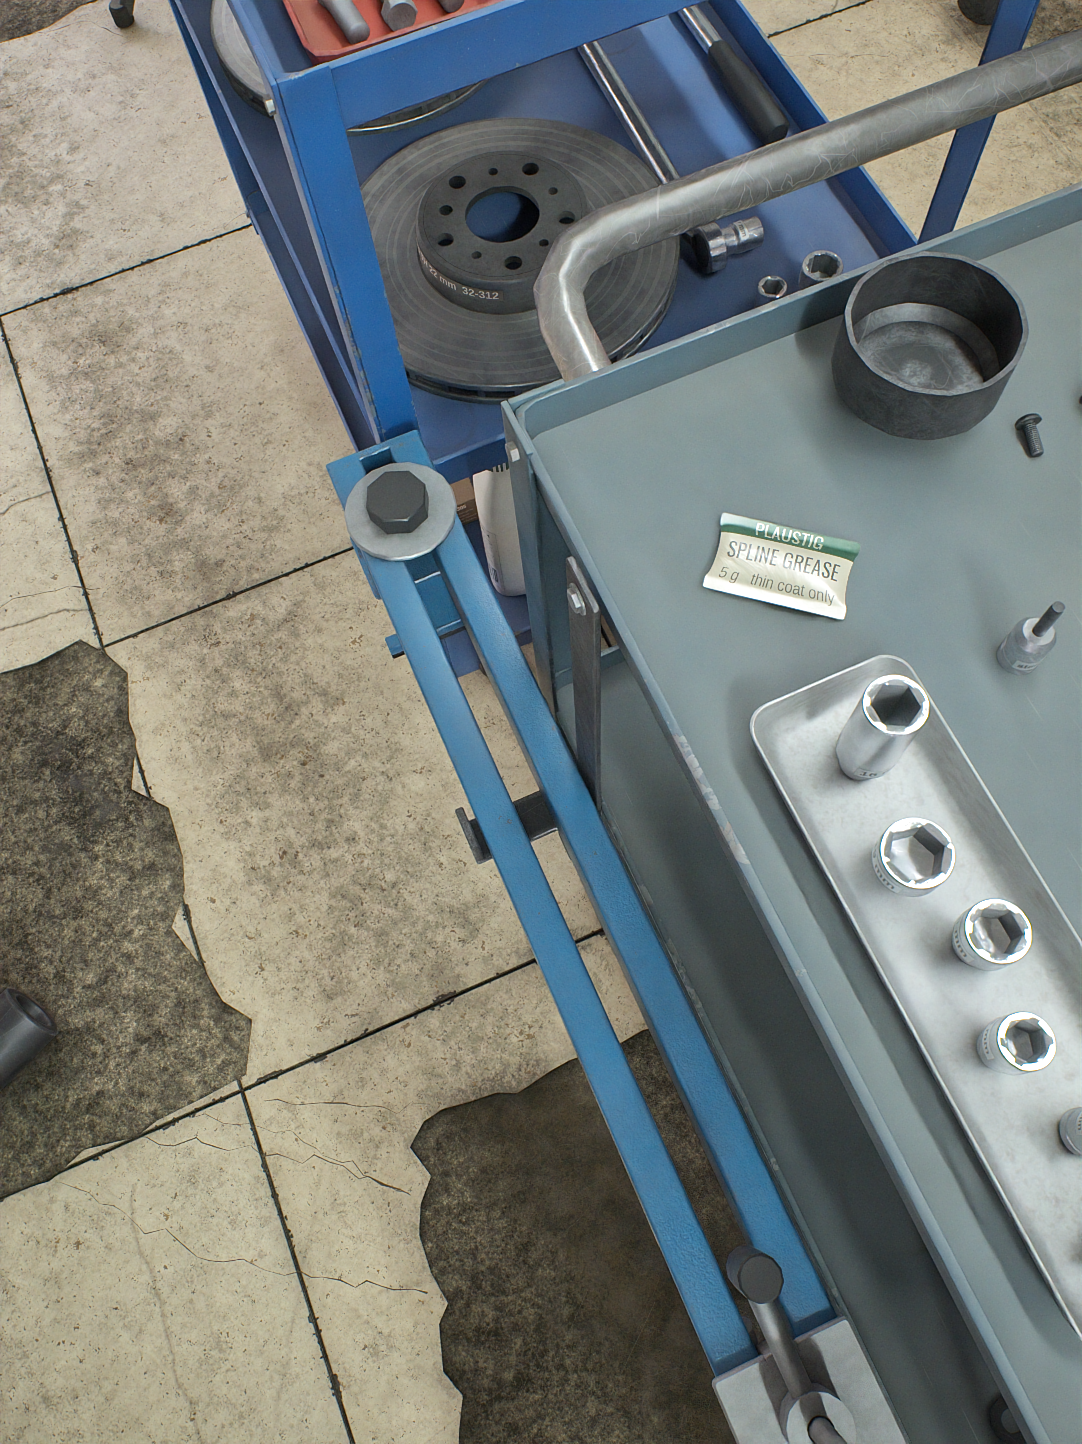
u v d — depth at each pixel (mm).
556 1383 1126
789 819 467
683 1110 1213
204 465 1546
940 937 445
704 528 520
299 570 1482
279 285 1656
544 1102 1224
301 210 1060
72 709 1426
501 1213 1185
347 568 1475
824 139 561
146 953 1306
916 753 473
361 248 679
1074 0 1784
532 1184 1194
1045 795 465
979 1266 403
